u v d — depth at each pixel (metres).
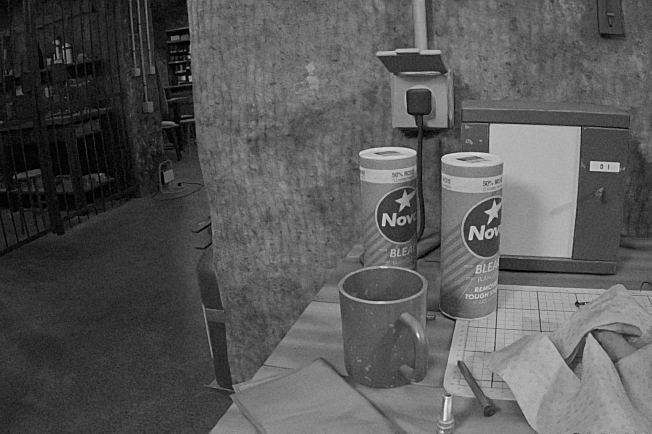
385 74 0.828
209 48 0.911
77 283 2.933
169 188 5.122
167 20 9.576
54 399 1.819
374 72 0.832
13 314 2.539
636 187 0.748
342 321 0.470
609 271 0.635
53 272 3.117
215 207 1.021
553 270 0.661
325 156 0.906
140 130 4.728
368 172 0.592
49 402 1.797
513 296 0.611
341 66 0.845
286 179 0.943
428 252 0.764
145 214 4.274
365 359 0.455
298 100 0.886
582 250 0.639
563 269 0.656
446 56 0.788
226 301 1.085
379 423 0.399
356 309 0.443
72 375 1.991
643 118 0.711
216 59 0.912
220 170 0.983
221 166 0.979
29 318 2.495
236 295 1.067
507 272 0.685
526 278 0.662
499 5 0.735
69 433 1.625
